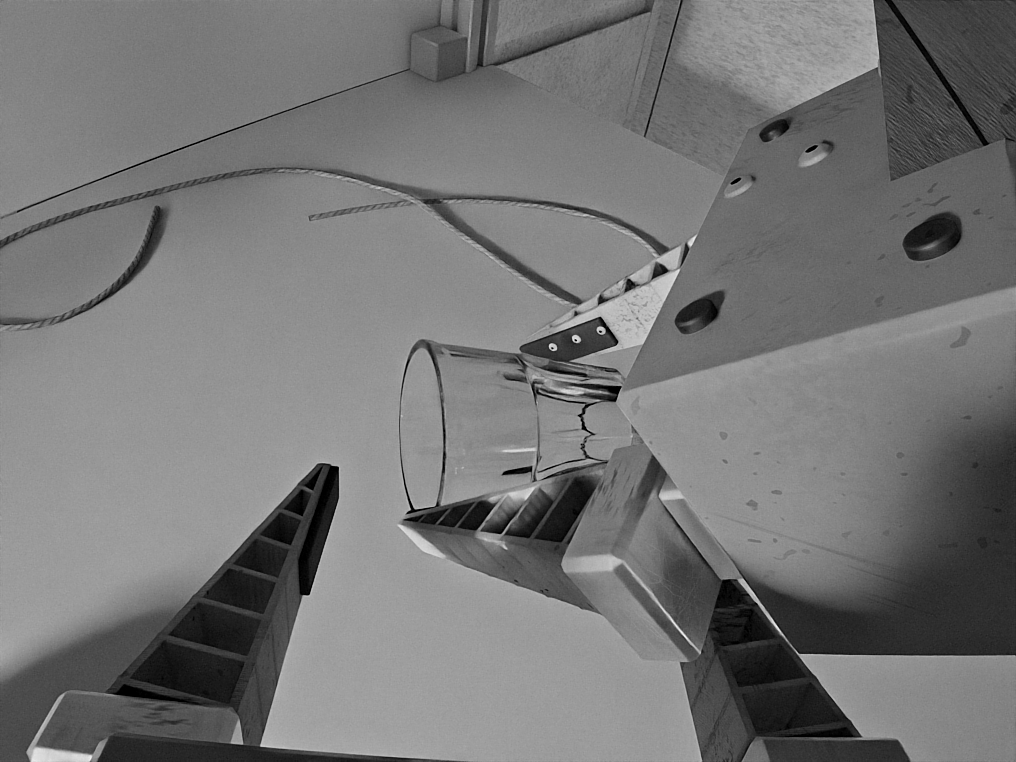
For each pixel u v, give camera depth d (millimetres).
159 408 348
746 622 136
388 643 284
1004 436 72
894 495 84
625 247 496
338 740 256
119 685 99
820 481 88
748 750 103
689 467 97
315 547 140
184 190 477
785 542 98
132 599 281
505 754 260
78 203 454
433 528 153
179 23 457
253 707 108
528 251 477
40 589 277
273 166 511
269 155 520
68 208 449
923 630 98
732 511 99
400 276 442
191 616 115
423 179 523
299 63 554
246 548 131
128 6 424
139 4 429
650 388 92
